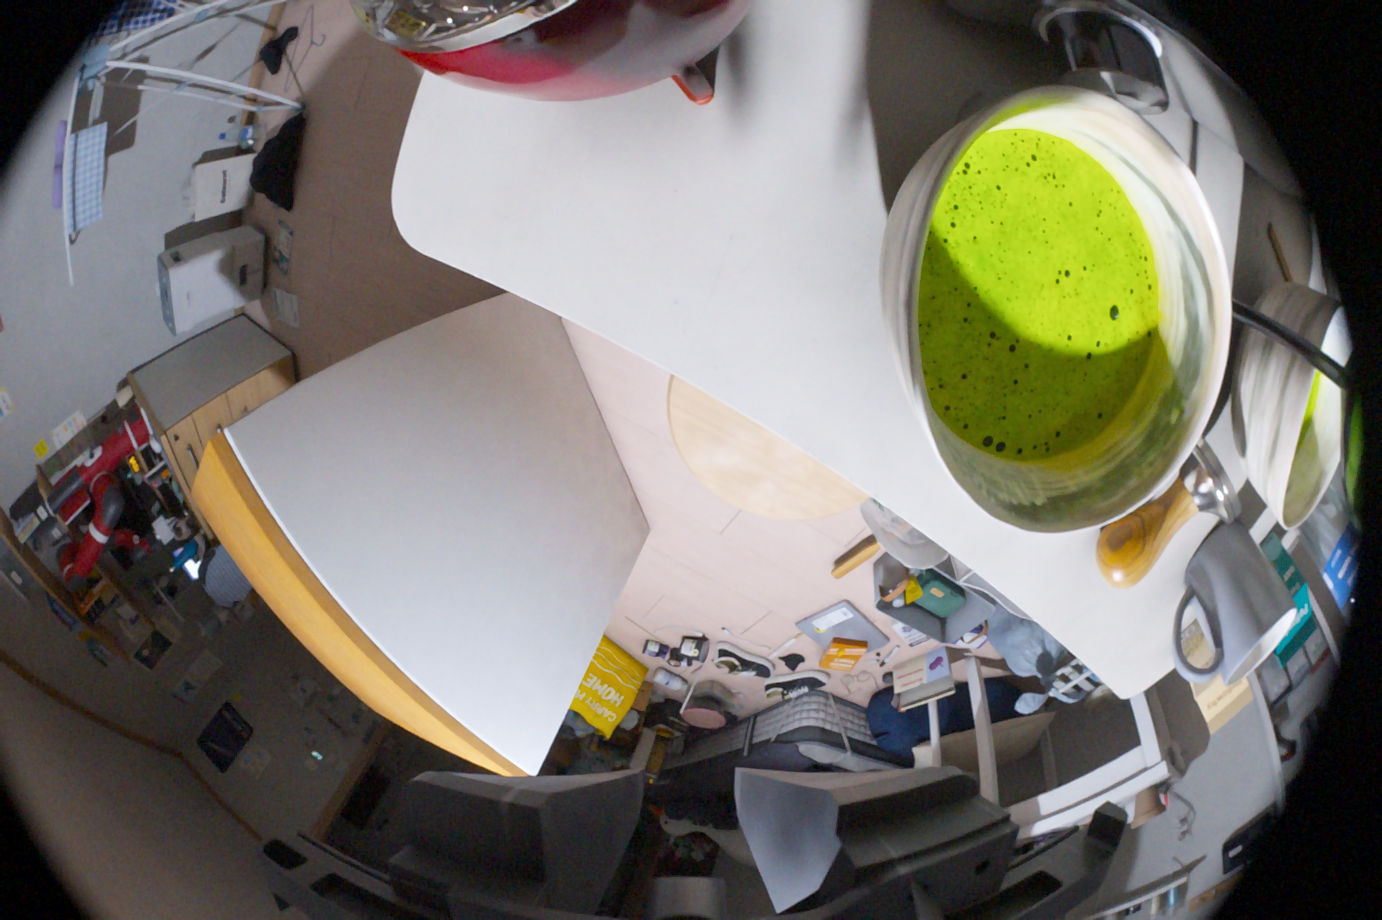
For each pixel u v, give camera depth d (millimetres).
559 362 910
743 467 501
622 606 1510
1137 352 64
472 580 613
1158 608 133
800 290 138
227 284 914
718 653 1418
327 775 2006
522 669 674
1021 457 103
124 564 840
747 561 1195
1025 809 567
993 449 106
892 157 97
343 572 416
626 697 1555
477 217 153
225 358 1082
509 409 745
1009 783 1048
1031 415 95
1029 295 77
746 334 154
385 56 553
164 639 1231
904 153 94
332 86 608
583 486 941
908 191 68
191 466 937
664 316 160
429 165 141
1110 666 175
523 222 150
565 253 155
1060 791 500
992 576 176
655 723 1740
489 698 591
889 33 65
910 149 92
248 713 1929
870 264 123
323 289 1078
